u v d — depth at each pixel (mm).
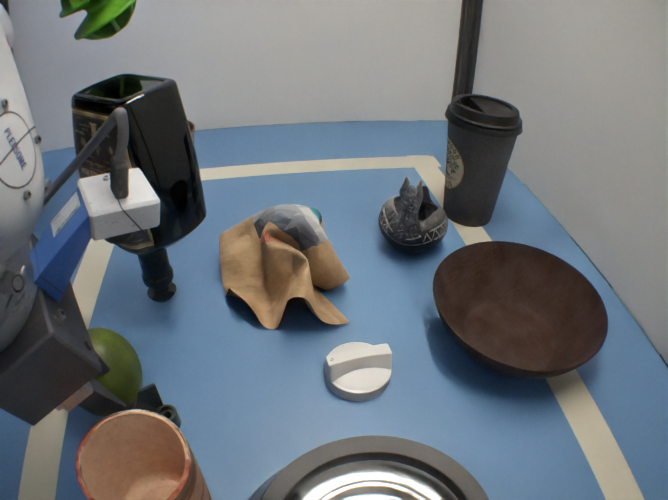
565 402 372
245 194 640
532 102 636
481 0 719
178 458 284
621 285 481
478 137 507
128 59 716
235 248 489
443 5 747
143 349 413
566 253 553
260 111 828
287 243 468
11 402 183
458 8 753
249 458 332
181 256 527
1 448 301
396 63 809
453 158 550
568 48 519
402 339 436
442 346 429
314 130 827
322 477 239
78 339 209
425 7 747
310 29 747
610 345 425
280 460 332
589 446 332
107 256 523
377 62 804
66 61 686
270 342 429
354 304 473
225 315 455
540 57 590
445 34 784
